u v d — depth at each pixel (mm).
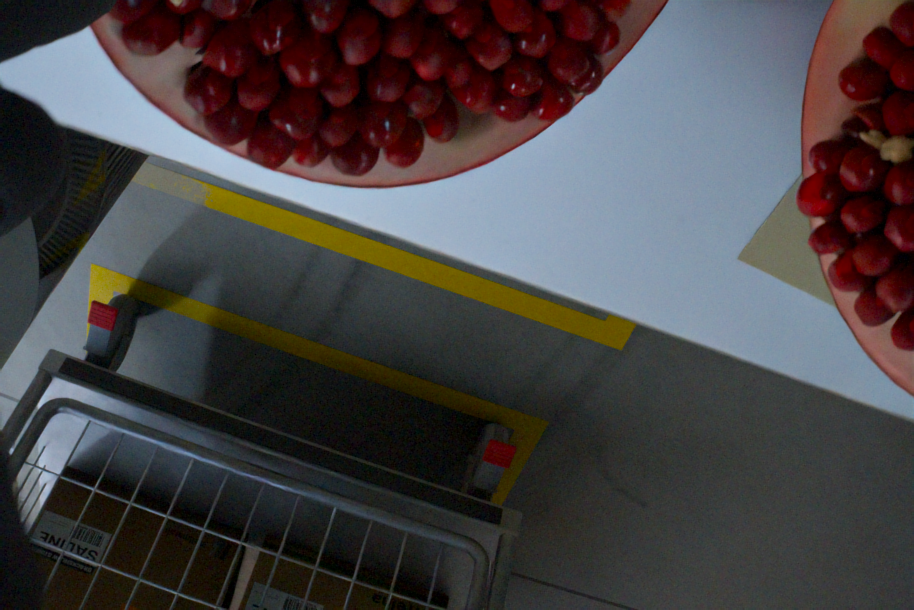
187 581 1446
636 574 1773
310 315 1507
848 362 247
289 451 1408
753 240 229
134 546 1459
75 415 1367
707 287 241
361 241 1400
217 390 1654
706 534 1670
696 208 227
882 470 1504
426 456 1663
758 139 213
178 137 240
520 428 1580
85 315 1599
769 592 1746
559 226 238
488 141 184
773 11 194
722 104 210
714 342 251
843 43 174
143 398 1398
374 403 1604
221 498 1494
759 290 239
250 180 245
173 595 1424
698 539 1682
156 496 1525
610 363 1462
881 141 171
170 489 1505
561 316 1421
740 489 1585
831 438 1479
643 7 176
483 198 236
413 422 1616
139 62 152
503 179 232
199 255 1471
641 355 1442
